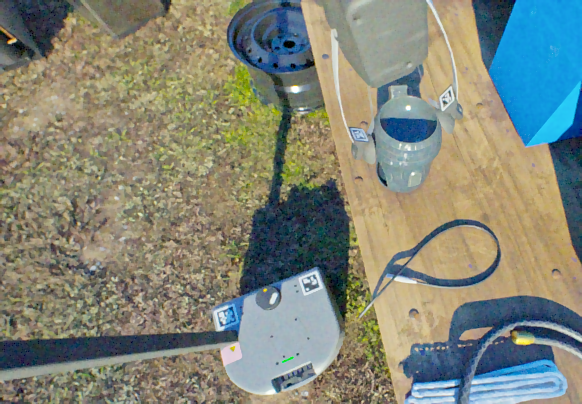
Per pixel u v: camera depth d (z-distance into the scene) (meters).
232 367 0.707
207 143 1.090
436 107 0.300
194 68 1.201
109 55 1.199
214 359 0.850
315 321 0.755
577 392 0.350
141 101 1.134
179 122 1.119
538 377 0.342
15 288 0.875
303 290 0.780
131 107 1.129
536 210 0.431
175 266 0.935
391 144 0.314
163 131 1.103
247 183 1.036
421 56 0.153
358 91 0.485
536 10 0.357
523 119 0.433
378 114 0.322
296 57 1.016
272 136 1.118
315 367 0.721
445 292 0.380
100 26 1.197
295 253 0.959
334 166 1.079
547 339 0.353
